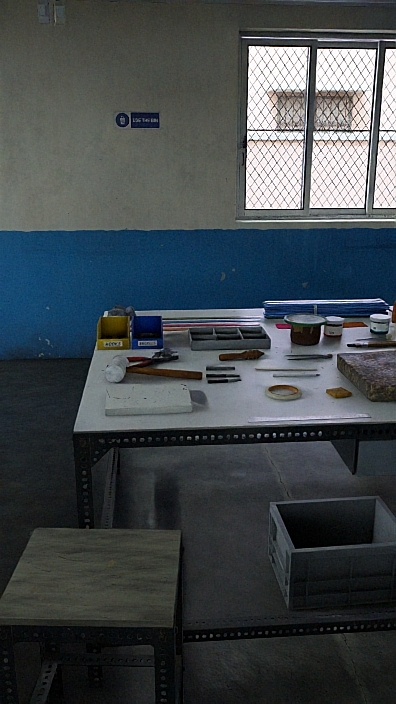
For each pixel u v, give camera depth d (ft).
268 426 5.080
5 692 4.255
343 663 5.964
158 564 4.624
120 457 10.021
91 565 4.612
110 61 13.115
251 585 7.044
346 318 8.385
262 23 13.141
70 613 4.129
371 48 13.975
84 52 13.026
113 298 14.575
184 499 8.801
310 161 14.390
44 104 13.252
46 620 4.084
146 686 5.703
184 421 5.136
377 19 13.300
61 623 4.088
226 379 6.008
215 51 13.224
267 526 8.163
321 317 7.343
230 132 13.720
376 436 5.187
